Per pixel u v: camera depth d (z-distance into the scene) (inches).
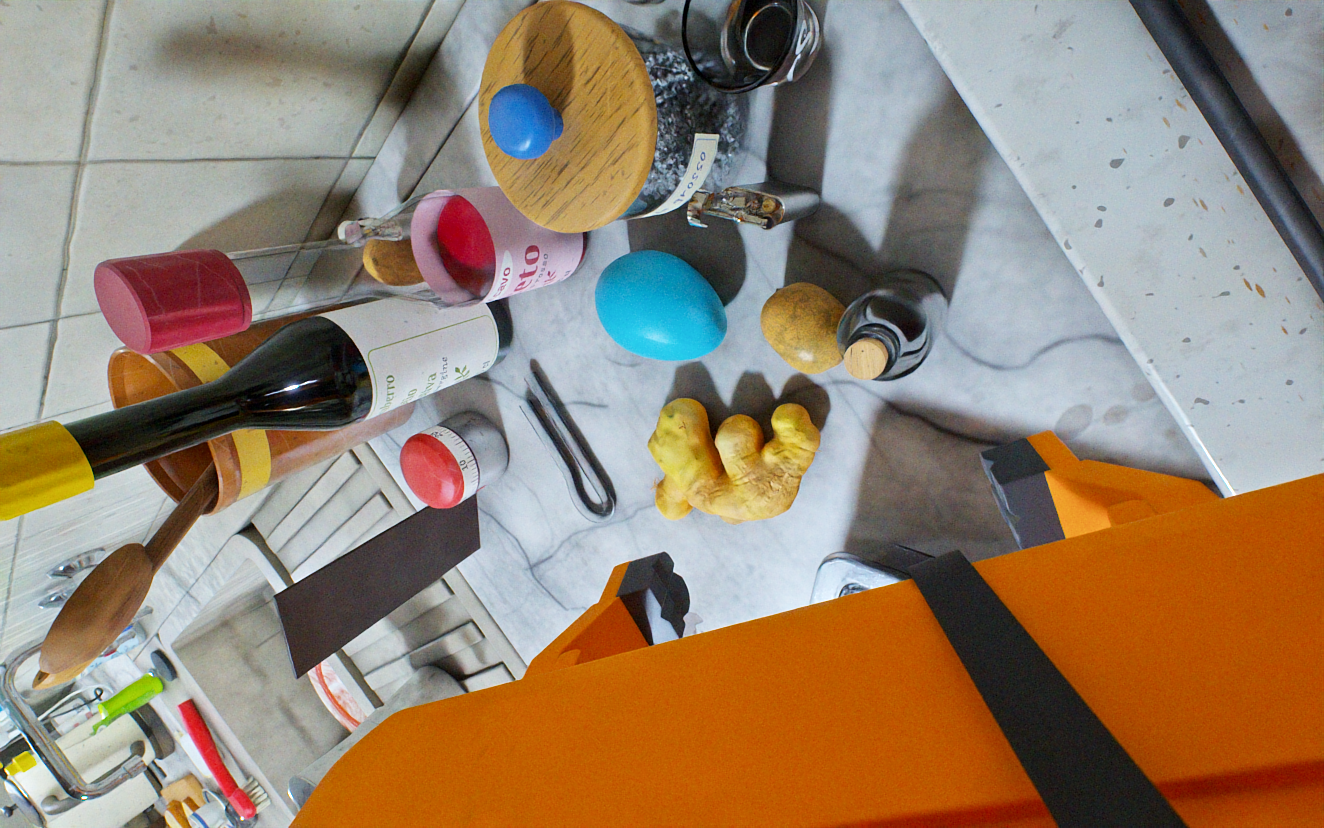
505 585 22.12
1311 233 6.76
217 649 45.94
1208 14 6.79
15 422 18.49
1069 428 11.70
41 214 12.73
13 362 16.14
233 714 44.89
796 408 13.65
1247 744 2.20
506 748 4.02
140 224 14.59
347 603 17.31
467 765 4.05
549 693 4.32
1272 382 7.66
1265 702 2.29
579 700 4.10
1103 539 3.32
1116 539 3.27
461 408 19.79
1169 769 2.24
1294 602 2.55
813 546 15.36
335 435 18.11
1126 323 8.15
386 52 14.51
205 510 16.78
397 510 23.70
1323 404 7.51
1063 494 4.51
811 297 11.74
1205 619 2.66
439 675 26.53
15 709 30.36
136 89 11.60
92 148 12.12
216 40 11.70
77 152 12.00
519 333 17.45
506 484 20.09
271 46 12.52
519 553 21.07
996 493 5.29
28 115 10.82
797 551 15.64
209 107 12.91
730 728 3.32
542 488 19.34
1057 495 4.58
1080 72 7.47
